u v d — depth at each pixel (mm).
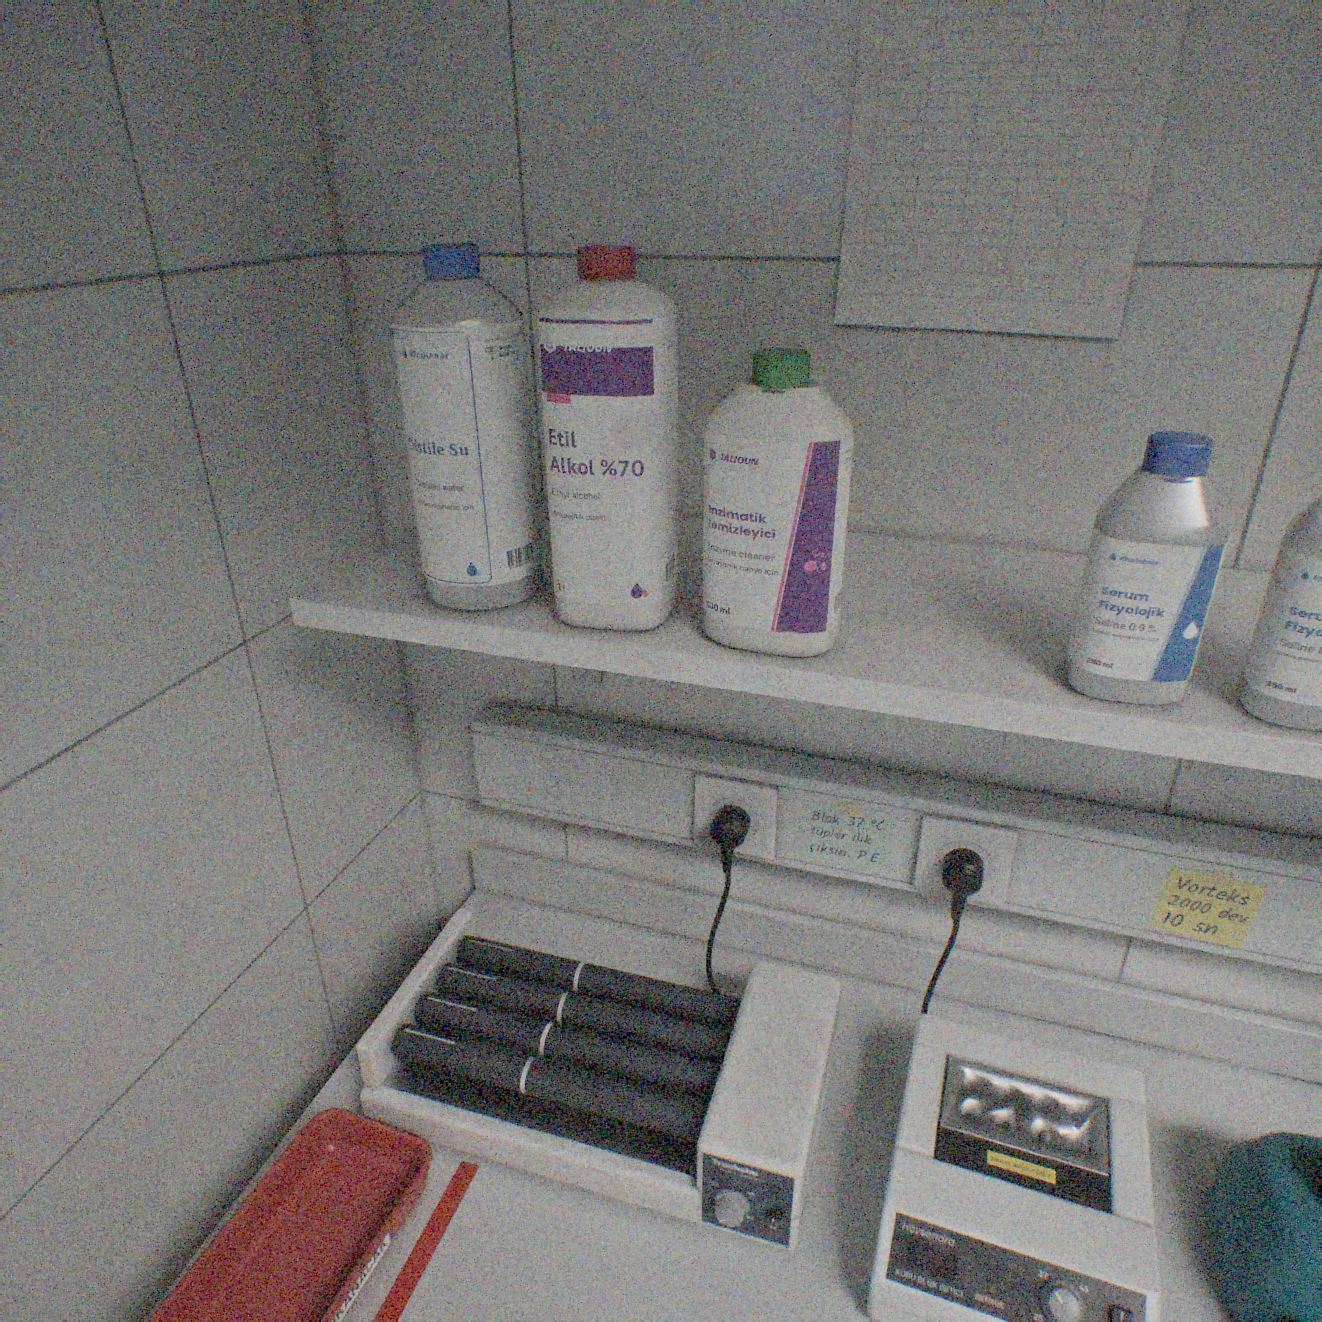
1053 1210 712
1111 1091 804
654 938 1101
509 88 777
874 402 791
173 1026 821
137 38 658
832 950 1038
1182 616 532
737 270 781
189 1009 836
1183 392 715
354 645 991
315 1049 1025
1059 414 749
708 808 957
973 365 754
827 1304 742
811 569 591
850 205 731
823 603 604
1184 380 712
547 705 1040
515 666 1031
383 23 786
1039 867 874
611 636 655
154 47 672
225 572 805
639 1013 883
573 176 790
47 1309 735
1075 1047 957
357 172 849
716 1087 790
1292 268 662
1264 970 900
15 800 650
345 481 940
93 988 735
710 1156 743
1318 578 499
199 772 809
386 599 717
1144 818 855
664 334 584
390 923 1135
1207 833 834
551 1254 779
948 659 619
